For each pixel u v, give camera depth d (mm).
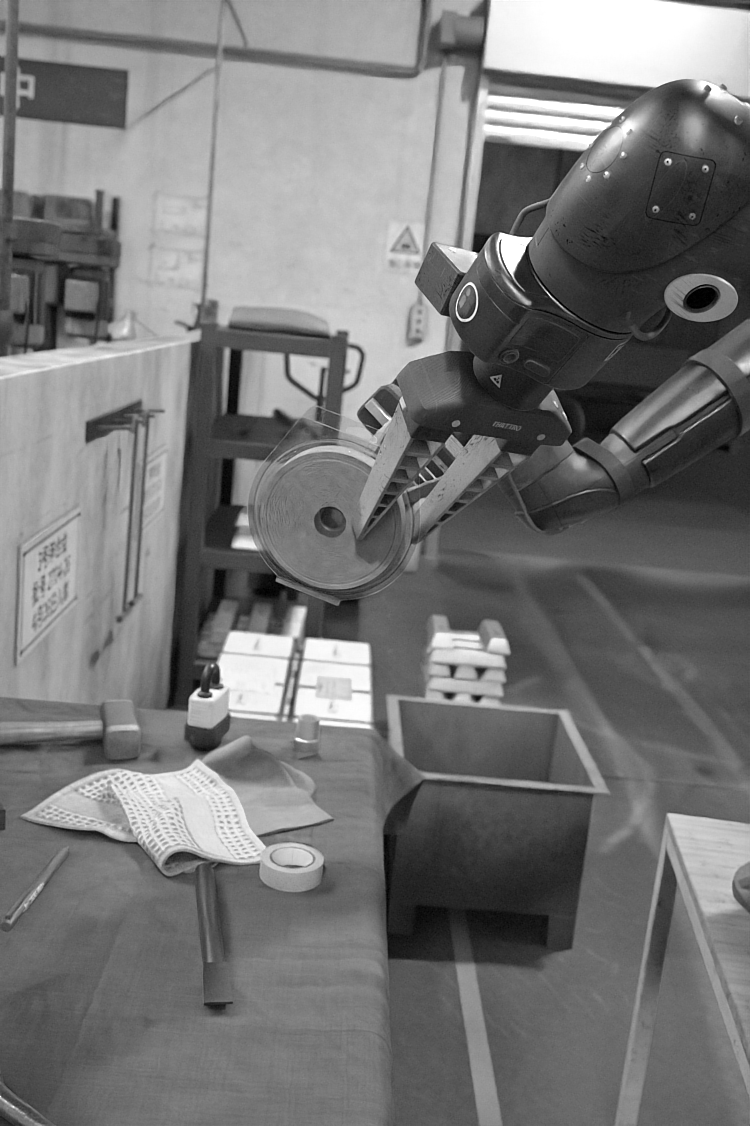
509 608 5483
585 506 1133
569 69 5773
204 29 5903
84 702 2432
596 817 3220
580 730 3908
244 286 6187
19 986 856
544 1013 2274
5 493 1719
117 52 5918
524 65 5765
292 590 5028
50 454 1959
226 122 6004
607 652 4900
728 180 570
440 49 5931
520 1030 2212
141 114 5986
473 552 6718
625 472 1124
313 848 1079
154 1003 852
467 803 2441
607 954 2515
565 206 615
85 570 2320
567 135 5986
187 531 3826
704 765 3703
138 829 1086
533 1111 1987
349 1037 831
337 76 5966
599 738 3850
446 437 735
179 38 5910
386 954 973
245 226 6120
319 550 850
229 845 1103
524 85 5927
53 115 5974
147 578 3098
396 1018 2209
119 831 1094
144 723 1396
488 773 2916
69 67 5925
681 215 578
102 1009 838
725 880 1377
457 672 3460
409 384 711
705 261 607
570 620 5376
